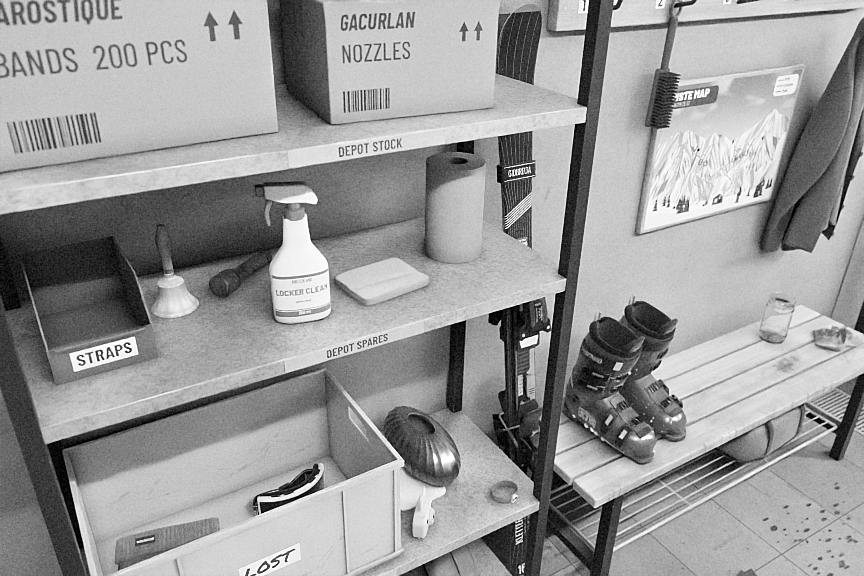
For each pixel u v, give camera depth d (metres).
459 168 1.364
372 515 1.432
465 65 1.157
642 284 2.248
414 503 1.662
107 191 0.884
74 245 1.210
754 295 2.629
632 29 1.784
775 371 2.293
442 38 1.118
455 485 1.722
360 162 1.544
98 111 0.910
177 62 0.939
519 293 1.343
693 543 2.236
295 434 1.712
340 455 1.724
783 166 2.376
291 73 1.246
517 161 1.613
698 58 1.950
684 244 2.274
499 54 1.500
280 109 1.185
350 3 1.032
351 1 1.032
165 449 1.535
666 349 1.971
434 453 1.661
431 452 1.664
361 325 1.225
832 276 2.881
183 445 1.555
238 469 1.664
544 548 2.209
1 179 0.859
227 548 1.262
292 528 1.327
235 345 1.162
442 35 1.116
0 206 0.829
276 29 1.333
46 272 1.204
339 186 1.542
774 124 2.217
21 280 1.287
